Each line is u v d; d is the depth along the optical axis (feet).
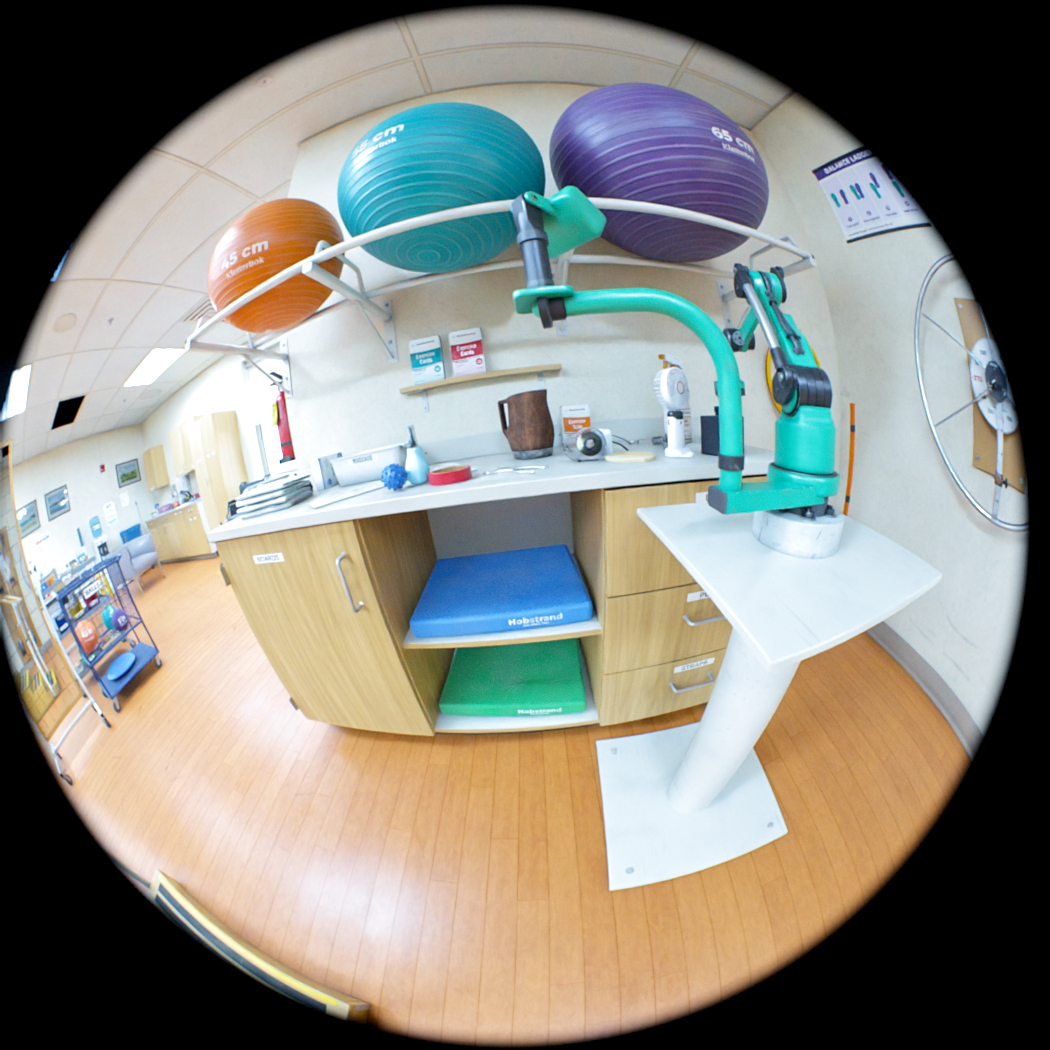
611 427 3.356
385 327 3.068
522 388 3.313
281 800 2.012
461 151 1.022
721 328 2.904
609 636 2.305
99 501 7.195
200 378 9.774
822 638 0.553
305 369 3.224
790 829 1.072
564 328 3.054
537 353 3.177
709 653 2.380
